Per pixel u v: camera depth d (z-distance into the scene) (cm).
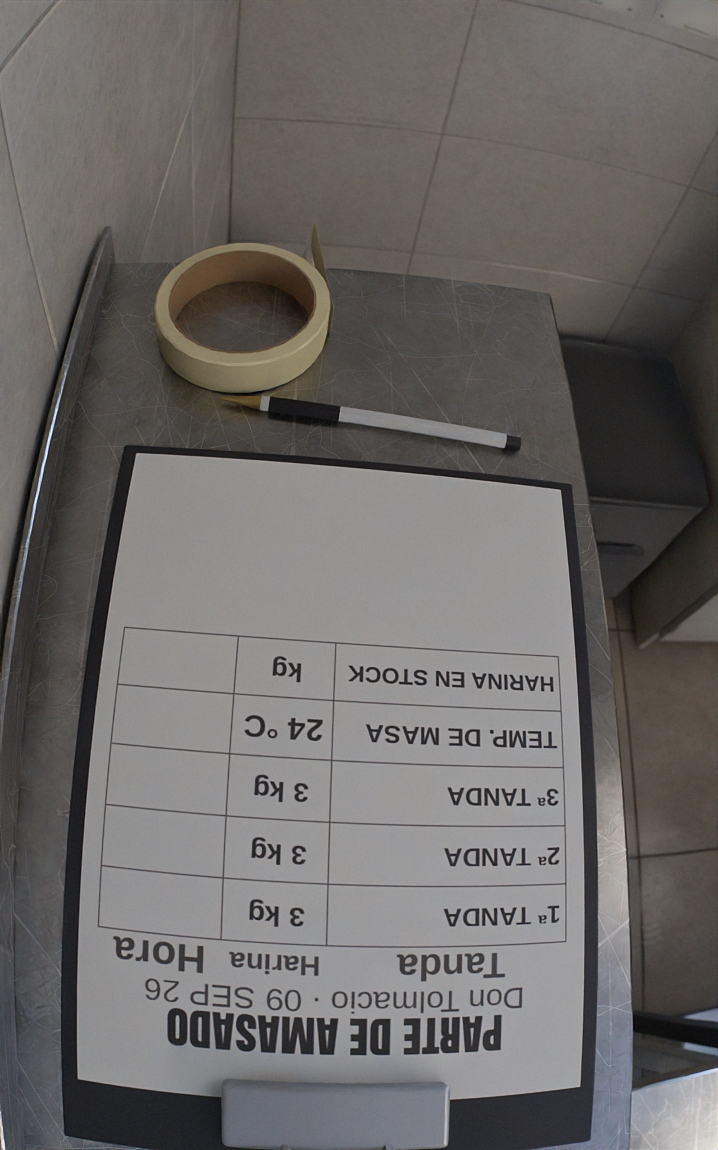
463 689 34.0
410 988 28.8
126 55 36.0
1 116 21.7
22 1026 25.9
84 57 28.7
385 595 35.2
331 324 40.1
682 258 132.3
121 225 44.6
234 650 33.2
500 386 41.4
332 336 41.1
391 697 33.4
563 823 32.3
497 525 37.4
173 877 29.2
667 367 148.8
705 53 87.9
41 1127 24.2
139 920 28.3
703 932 150.0
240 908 29.1
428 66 96.3
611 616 176.1
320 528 36.0
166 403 38.0
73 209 33.4
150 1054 26.1
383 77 98.3
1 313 26.4
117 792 30.1
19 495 31.6
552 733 33.8
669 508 137.9
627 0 81.0
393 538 36.3
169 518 35.1
